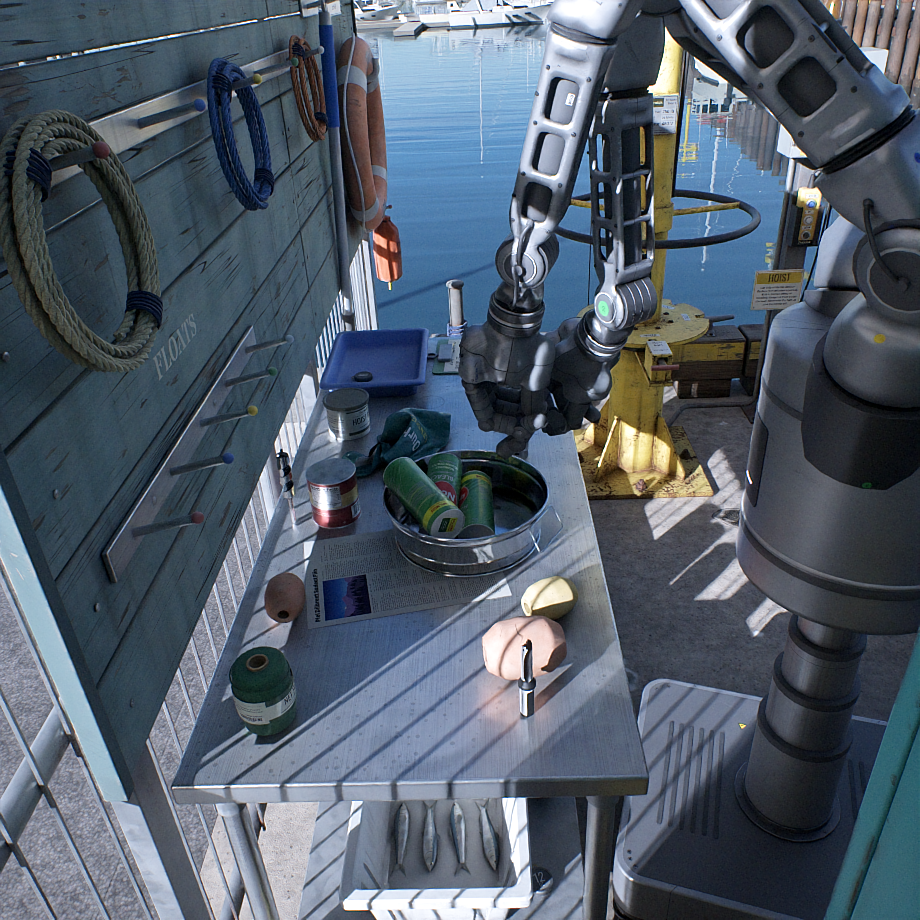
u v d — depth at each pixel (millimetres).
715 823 1607
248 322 1508
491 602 1317
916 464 1034
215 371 1316
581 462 3322
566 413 1447
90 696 858
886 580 1140
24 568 762
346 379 2083
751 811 1621
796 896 1475
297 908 1787
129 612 976
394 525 1406
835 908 391
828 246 1232
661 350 2705
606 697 1133
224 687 1183
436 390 2011
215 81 1224
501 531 1480
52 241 830
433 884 1573
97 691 874
